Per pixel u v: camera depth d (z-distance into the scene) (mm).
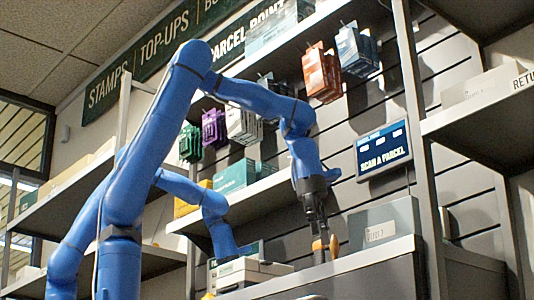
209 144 2545
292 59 2381
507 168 1669
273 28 2376
